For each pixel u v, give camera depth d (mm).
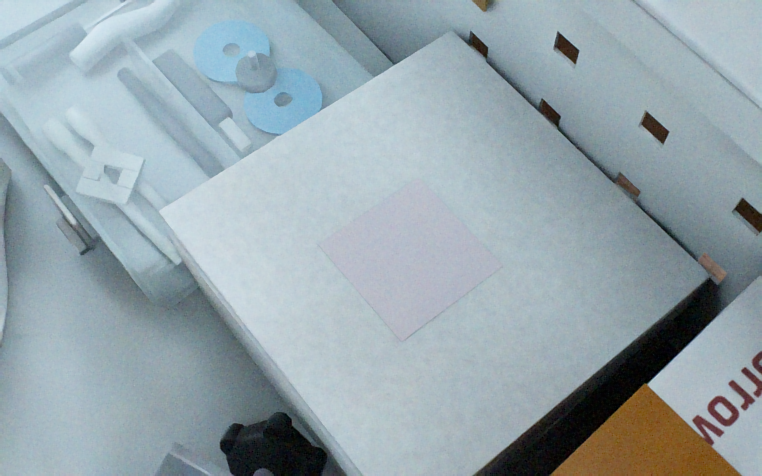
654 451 241
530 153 320
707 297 314
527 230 305
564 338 287
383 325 286
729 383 249
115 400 349
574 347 285
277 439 310
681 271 300
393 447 268
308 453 314
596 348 285
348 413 272
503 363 282
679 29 188
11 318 364
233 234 300
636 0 193
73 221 339
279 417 313
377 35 416
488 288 294
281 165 313
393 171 314
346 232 301
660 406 246
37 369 355
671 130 274
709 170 270
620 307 292
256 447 311
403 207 307
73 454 340
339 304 289
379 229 302
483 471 276
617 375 330
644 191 307
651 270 299
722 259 293
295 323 285
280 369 279
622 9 198
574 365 282
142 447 341
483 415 274
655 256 302
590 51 284
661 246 304
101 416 346
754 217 704
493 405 275
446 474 265
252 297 289
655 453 241
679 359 252
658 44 195
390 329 286
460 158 317
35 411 347
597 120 305
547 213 308
